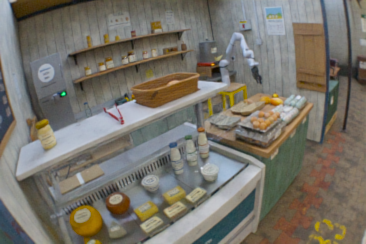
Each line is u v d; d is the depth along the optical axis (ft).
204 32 10.214
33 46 5.242
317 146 7.687
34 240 1.263
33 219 1.596
